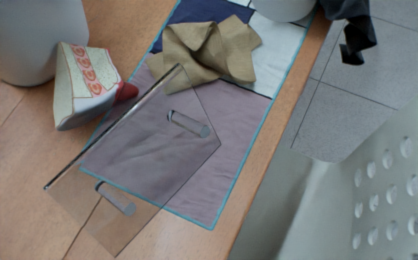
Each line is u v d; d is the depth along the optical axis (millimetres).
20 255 487
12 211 509
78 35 556
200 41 548
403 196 574
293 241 775
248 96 570
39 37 504
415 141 560
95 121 559
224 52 548
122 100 555
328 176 812
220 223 499
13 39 480
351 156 752
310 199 804
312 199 803
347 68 1474
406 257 531
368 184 676
